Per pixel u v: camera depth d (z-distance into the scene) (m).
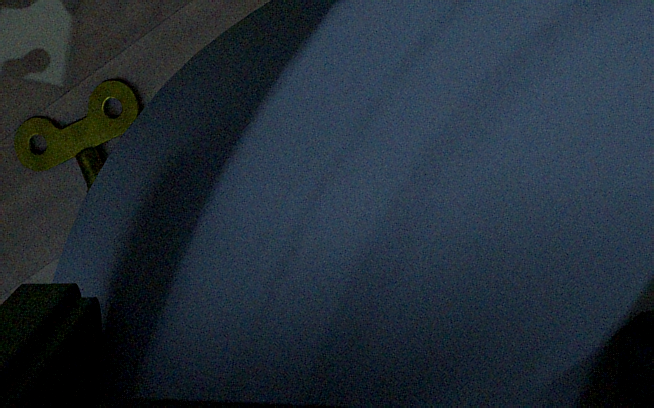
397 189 0.098
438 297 0.099
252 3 0.396
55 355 0.099
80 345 0.109
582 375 0.102
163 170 0.127
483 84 0.100
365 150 0.097
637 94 0.104
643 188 0.104
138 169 0.147
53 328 0.106
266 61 0.109
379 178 0.098
